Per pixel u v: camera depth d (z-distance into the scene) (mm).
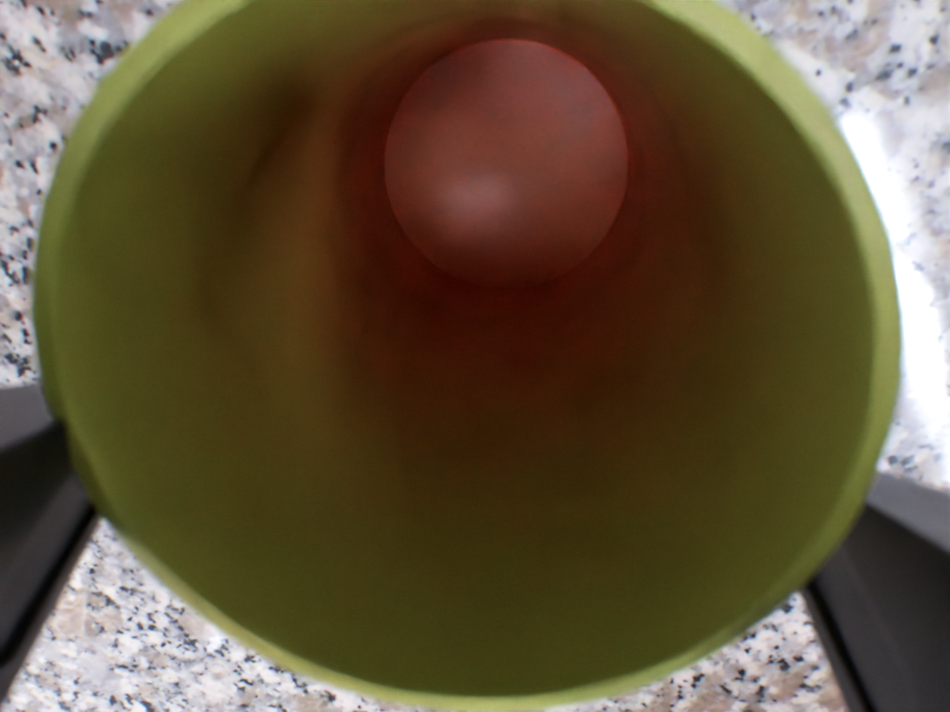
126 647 268
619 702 255
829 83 166
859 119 168
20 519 66
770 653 239
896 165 172
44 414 73
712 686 248
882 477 88
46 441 69
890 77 164
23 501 66
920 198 175
